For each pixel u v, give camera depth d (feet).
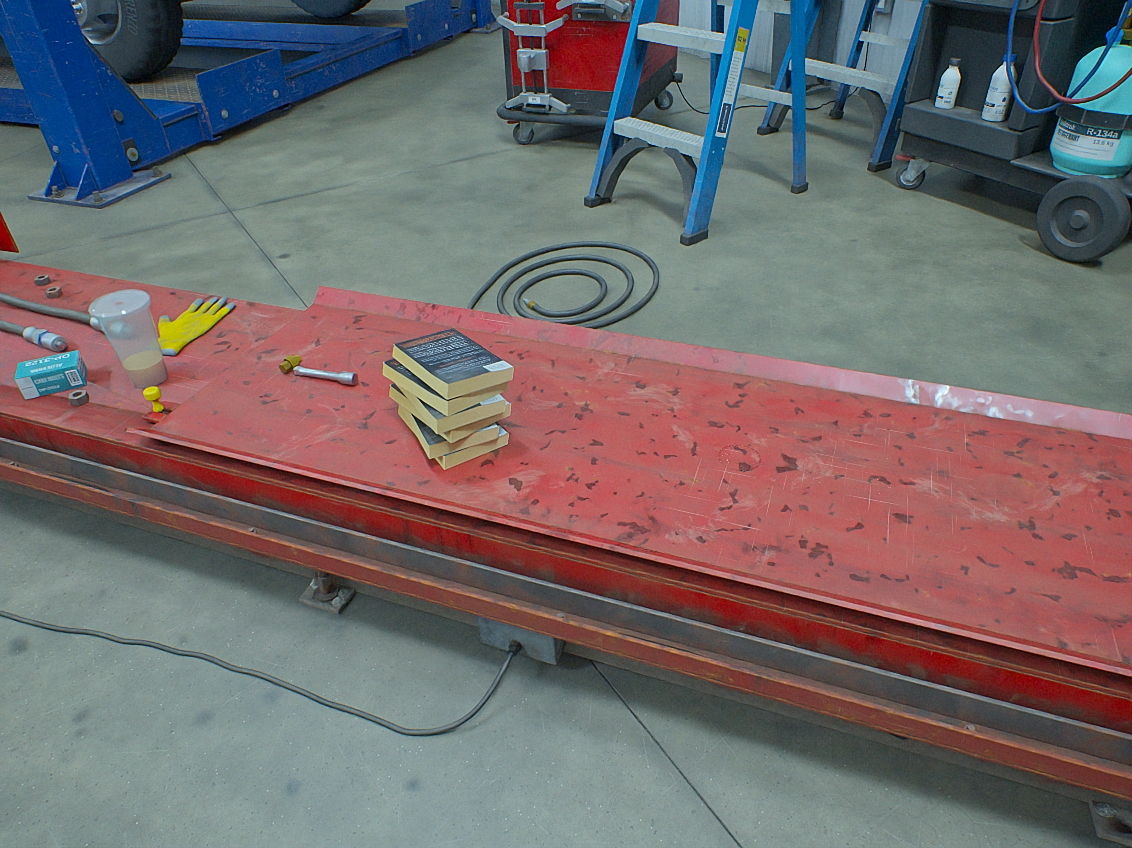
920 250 7.865
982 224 8.352
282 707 3.826
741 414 4.168
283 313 5.328
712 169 7.882
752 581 3.120
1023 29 7.731
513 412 4.238
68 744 3.693
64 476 4.462
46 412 4.440
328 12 16.194
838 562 3.296
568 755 3.585
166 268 7.999
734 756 3.559
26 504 5.094
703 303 7.076
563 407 4.264
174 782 3.527
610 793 3.435
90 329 5.219
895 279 7.362
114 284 5.769
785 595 3.218
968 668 3.004
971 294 7.082
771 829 3.290
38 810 3.437
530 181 9.800
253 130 11.990
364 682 3.930
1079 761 2.818
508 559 3.606
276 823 3.366
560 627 3.425
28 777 3.563
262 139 11.590
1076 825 3.266
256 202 9.466
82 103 9.276
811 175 9.709
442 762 3.573
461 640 4.124
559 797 3.427
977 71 8.254
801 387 4.358
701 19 15.030
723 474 3.776
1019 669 2.918
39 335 4.971
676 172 9.926
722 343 6.502
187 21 16.897
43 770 3.589
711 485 3.713
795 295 7.154
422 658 4.039
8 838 3.340
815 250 7.928
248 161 10.763
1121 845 3.196
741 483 3.719
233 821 3.377
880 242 8.045
